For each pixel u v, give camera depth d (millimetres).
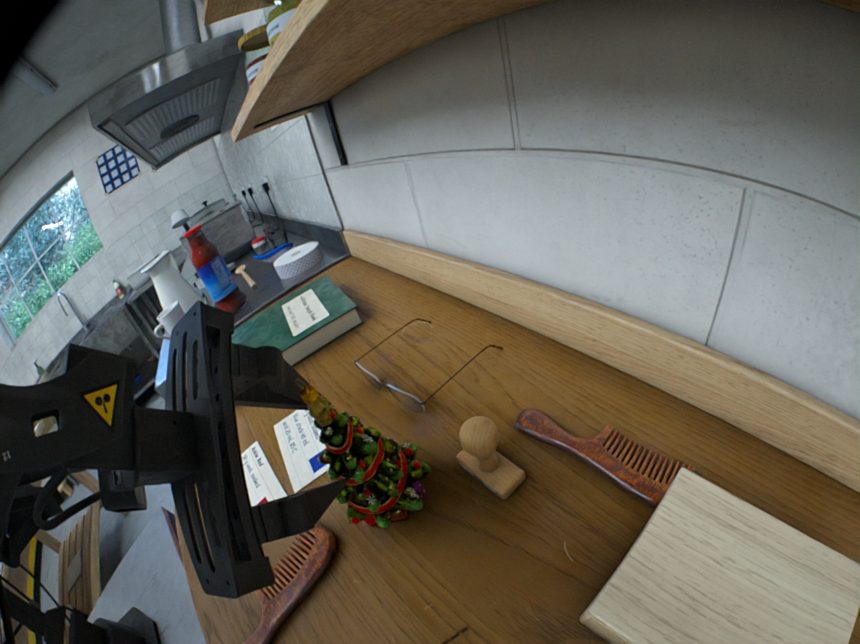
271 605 204
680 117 183
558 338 416
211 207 1253
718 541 152
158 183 1650
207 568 100
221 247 995
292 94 292
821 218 153
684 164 206
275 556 249
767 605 117
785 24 85
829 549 125
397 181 474
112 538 999
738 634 112
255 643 175
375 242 622
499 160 325
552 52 205
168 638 225
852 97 86
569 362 394
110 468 65
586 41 182
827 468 225
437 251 520
